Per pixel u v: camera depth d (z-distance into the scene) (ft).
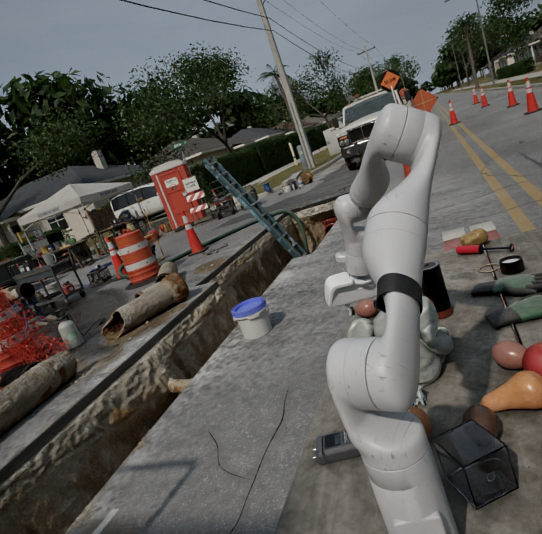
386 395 1.780
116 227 53.644
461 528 2.227
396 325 1.878
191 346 17.826
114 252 31.793
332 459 2.937
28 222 55.929
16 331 18.445
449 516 2.042
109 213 57.078
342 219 3.517
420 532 1.979
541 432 2.617
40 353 17.446
